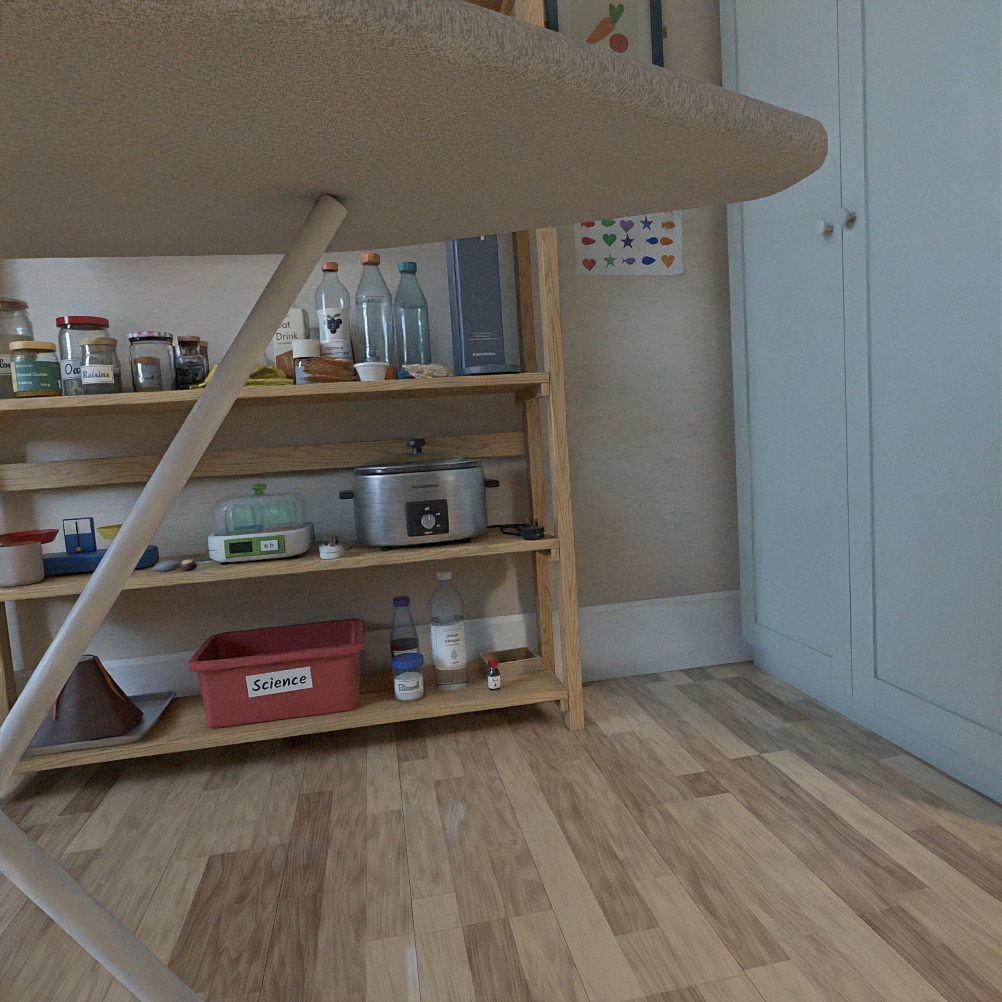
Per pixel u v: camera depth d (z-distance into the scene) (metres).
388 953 0.927
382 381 1.440
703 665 1.942
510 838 1.174
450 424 1.785
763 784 1.294
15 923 1.038
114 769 1.538
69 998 0.885
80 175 0.444
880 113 1.287
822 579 1.566
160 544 1.678
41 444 1.614
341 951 0.936
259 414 1.698
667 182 0.527
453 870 1.097
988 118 1.073
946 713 1.238
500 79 0.359
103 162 0.427
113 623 1.671
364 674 1.758
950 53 1.130
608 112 0.404
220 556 1.448
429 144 0.432
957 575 1.200
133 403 1.356
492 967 0.891
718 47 1.842
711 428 1.918
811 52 1.460
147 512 0.496
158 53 0.316
